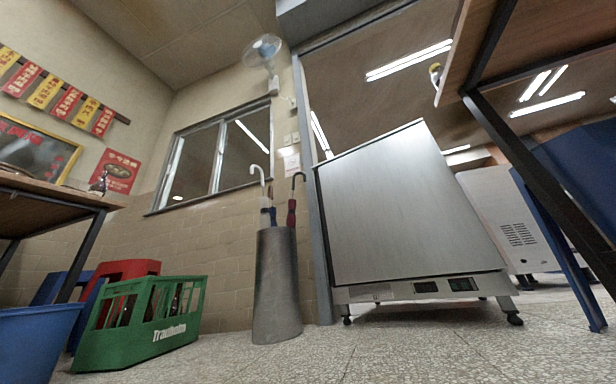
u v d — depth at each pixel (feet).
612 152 1.419
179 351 2.807
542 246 4.077
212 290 4.109
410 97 11.325
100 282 4.302
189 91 8.721
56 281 3.841
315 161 4.927
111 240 5.725
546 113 14.253
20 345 1.946
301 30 6.486
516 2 1.375
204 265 4.449
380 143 3.271
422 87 10.817
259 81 7.097
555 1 1.490
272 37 6.379
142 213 6.058
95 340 2.549
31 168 4.685
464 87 2.020
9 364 1.865
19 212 3.299
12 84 4.677
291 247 3.100
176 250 4.934
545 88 11.836
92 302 4.080
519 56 1.858
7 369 1.847
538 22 1.610
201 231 4.925
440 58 9.476
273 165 5.219
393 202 2.803
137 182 6.731
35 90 5.017
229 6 6.856
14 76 4.737
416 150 2.901
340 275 2.835
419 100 11.614
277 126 5.684
